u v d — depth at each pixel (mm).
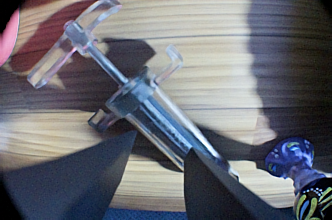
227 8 79
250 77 94
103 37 89
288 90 96
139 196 146
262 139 112
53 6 82
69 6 82
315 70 89
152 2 80
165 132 81
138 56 93
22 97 109
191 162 66
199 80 97
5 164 146
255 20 81
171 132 82
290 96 97
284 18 79
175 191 140
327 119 102
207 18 82
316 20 77
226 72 94
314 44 83
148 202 149
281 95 97
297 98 97
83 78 100
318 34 80
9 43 83
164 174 132
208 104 103
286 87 95
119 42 90
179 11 81
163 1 80
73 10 83
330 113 100
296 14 77
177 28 85
